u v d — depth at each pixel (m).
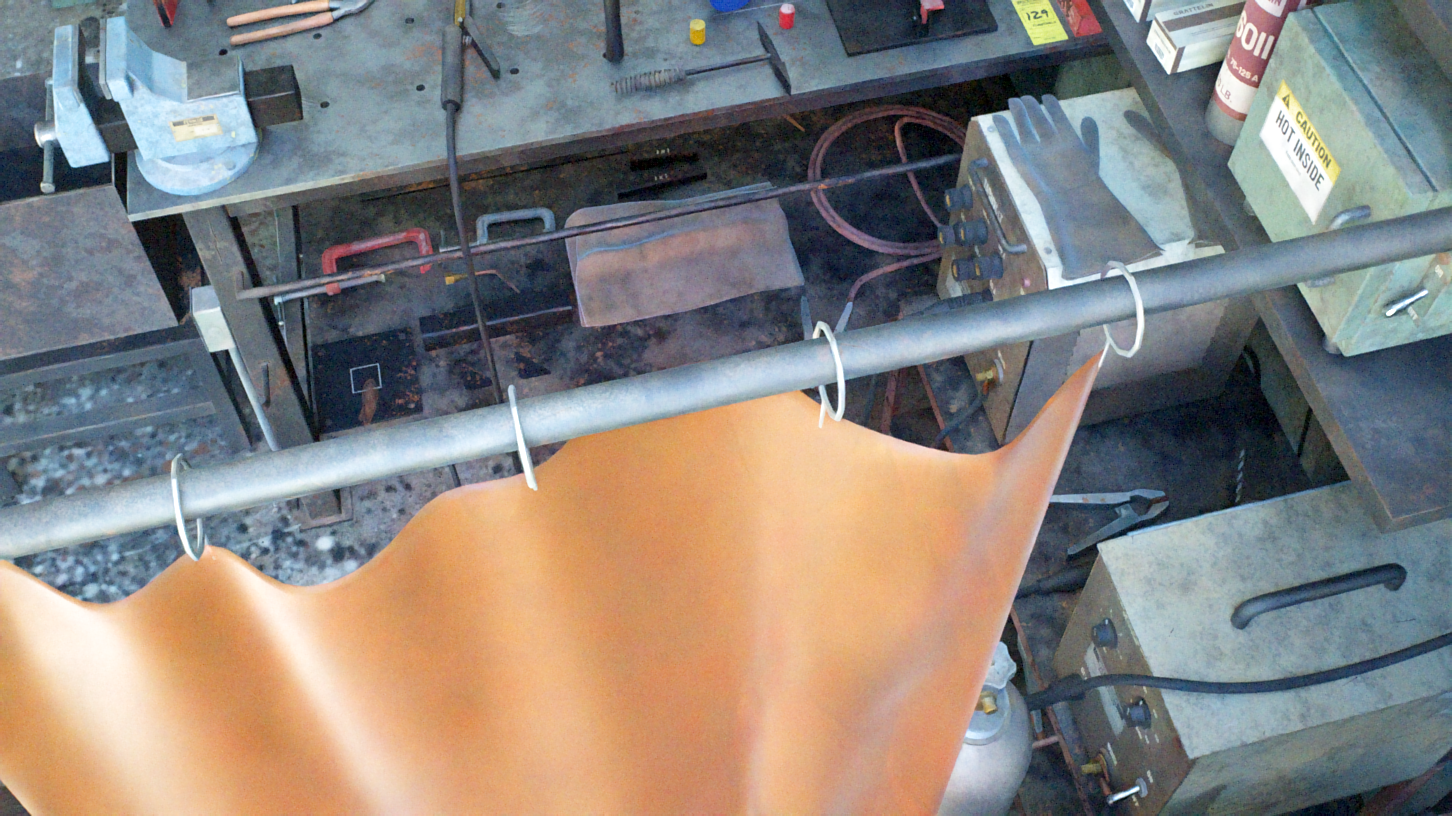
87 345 2.640
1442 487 1.497
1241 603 1.835
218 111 2.075
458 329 2.804
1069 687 1.869
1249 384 2.480
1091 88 3.092
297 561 2.802
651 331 2.865
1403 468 1.509
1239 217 1.703
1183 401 2.415
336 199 3.057
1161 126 1.811
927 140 3.160
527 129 2.197
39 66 3.566
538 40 2.307
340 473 0.802
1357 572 1.808
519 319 2.824
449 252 2.276
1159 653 1.796
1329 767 1.895
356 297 2.910
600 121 2.207
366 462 0.803
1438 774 2.292
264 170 2.147
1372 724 1.801
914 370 3.062
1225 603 1.835
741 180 3.092
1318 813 2.410
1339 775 1.937
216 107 2.068
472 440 0.812
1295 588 1.794
